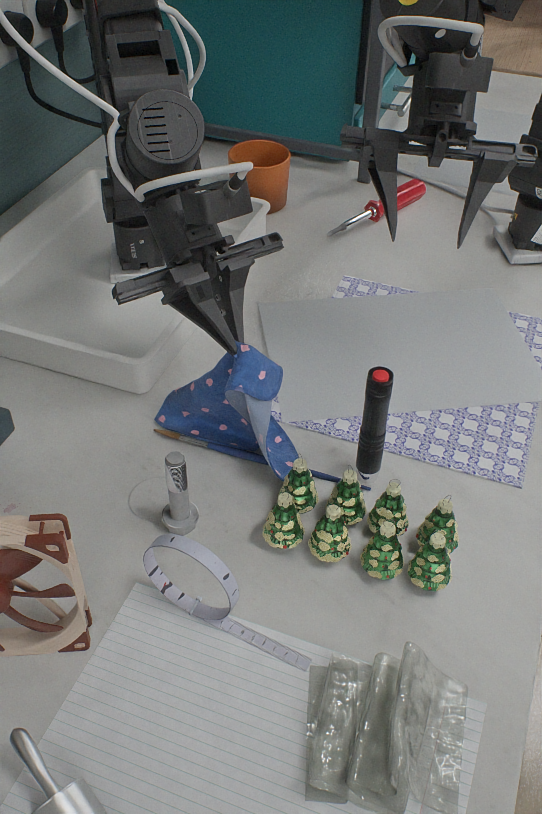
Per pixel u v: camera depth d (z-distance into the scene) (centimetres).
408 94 147.1
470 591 68.0
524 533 72.6
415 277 102.9
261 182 110.1
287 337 92.8
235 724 59.2
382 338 92.8
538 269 104.6
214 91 124.7
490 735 58.8
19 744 54.0
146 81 70.1
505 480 76.9
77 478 77.0
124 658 63.0
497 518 73.9
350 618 65.9
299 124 123.0
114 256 102.7
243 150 114.9
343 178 122.7
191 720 59.3
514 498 75.7
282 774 56.5
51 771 56.5
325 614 66.2
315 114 121.0
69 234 109.0
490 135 134.0
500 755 57.8
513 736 58.8
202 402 78.3
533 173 96.7
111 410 84.0
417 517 73.9
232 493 75.8
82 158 126.7
